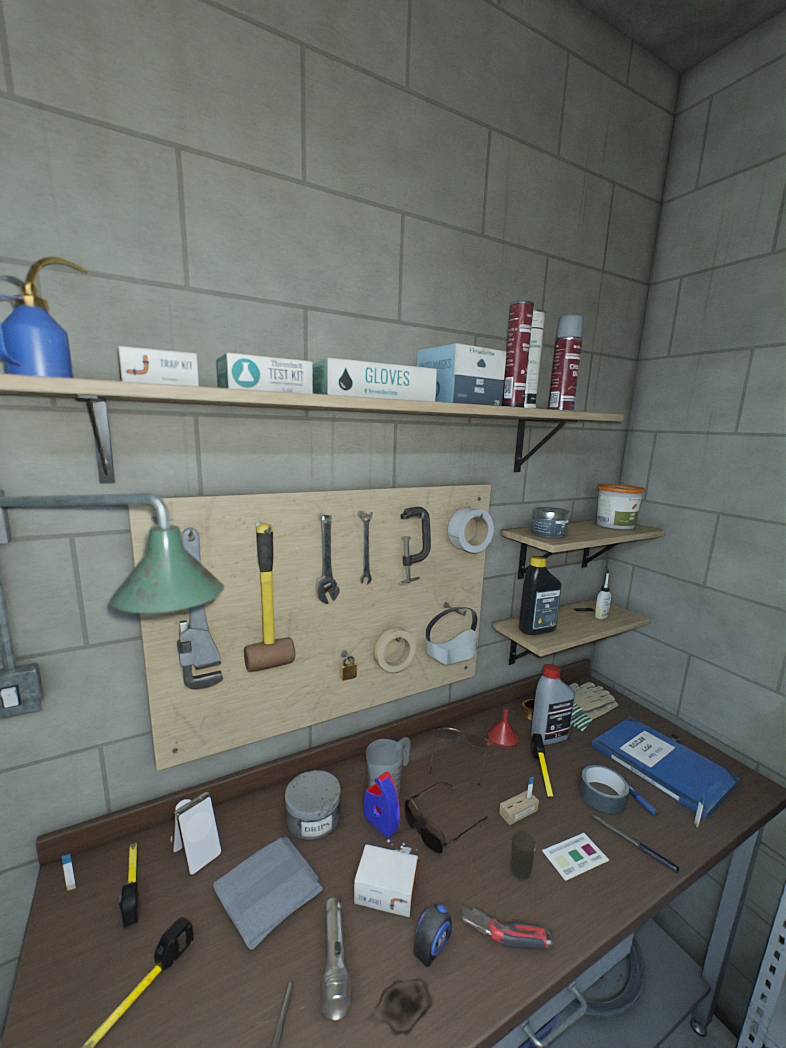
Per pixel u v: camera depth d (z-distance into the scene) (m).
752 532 1.225
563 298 1.257
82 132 0.712
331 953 0.744
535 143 1.107
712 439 1.293
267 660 0.951
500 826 1.031
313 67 0.845
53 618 0.837
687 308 1.322
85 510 0.825
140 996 0.707
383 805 0.985
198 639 0.901
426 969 0.755
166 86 0.749
